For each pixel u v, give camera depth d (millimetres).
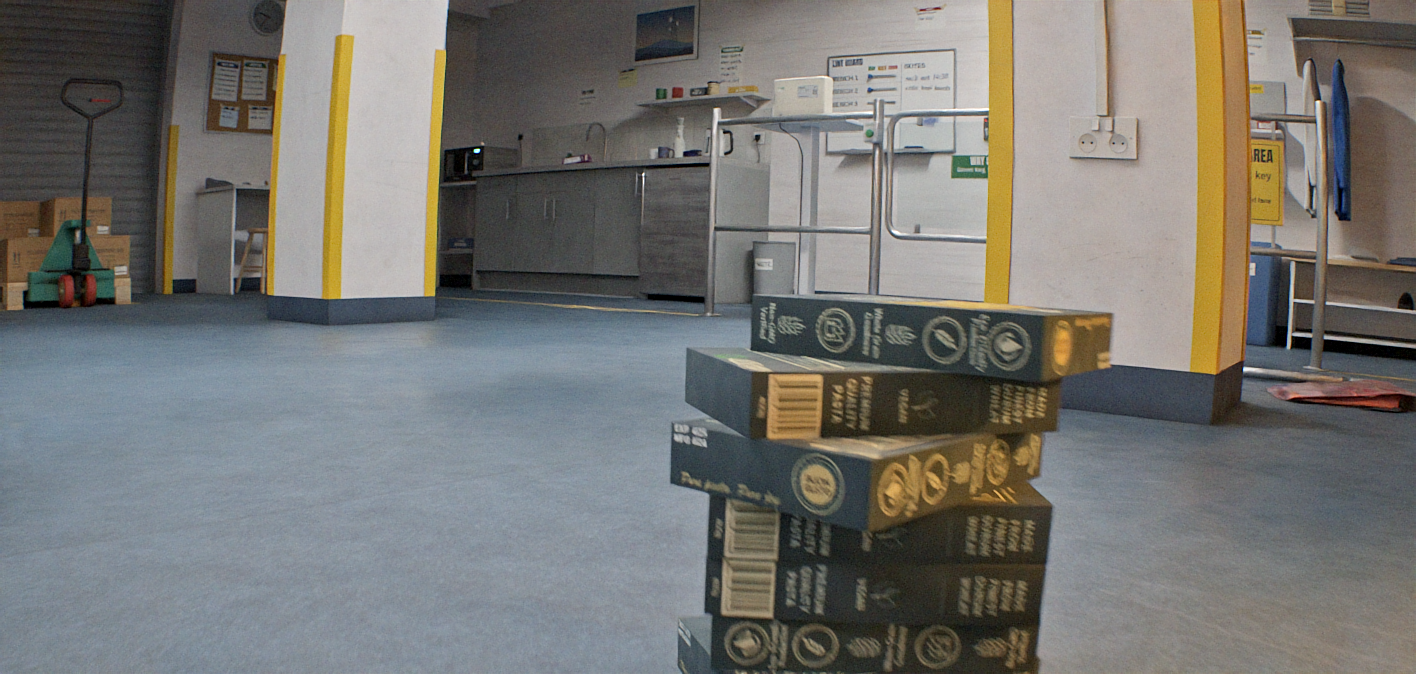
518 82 8029
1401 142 4186
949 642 553
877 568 542
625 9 7284
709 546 546
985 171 3975
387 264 3752
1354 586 779
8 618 588
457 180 7925
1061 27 1898
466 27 8150
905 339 560
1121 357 1889
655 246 6452
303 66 3620
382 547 877
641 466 1295
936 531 537
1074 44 1885
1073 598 792
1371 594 752
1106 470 1338
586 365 2476
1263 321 4467
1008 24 1965
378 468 1207
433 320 3958
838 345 588
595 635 699
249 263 6854
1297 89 4524
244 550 829
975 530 536
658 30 7091
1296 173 4587
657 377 2275
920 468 502
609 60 7411
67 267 4582
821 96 4460
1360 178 4360
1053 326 519
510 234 7331
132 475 1068
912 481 498
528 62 7946
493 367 2365
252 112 6683
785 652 556
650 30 7136
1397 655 606
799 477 501
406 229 3806
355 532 919
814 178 4636
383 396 1822
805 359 585
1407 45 3860
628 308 5341
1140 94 1813
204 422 1452
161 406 1581
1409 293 4244
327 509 995
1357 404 2155
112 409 1519
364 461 1242
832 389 526
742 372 528
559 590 793
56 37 5601
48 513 868
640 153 7272
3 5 5201
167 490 1014
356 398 1783
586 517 1028
